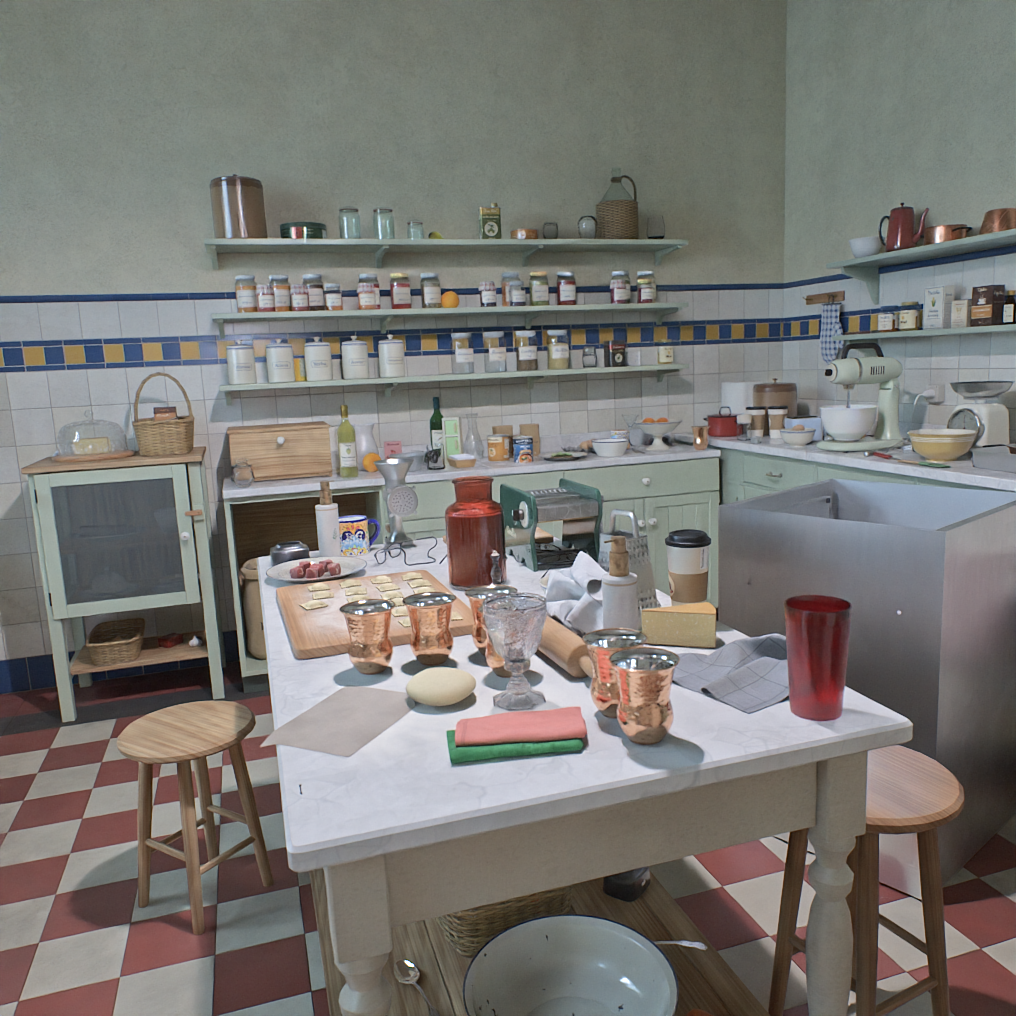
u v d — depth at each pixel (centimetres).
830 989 120.3
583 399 426.6
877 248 370.8
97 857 237.0
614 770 102.0
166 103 351.2
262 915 208.6
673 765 102.6
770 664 127.2
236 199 342.2
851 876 118.8
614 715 115.8
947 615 190.3
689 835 110.8
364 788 100.2
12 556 357.9
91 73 341.5
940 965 153.7
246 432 347.1
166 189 355.9
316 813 95.1
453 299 384.7
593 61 403.5
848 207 401.0
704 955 159.2
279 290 364.2
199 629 385.8
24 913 213.4
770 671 126.1
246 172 364.4
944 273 350.0
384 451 388.1
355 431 374.4
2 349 345.6
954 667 196.0
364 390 392.6
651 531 393.0
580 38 400.0
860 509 262.1
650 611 144.6
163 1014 177.6
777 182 442.8
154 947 198.6
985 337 333.9
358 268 384.5
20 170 338.9
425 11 377.0
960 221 340.9
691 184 428.1
